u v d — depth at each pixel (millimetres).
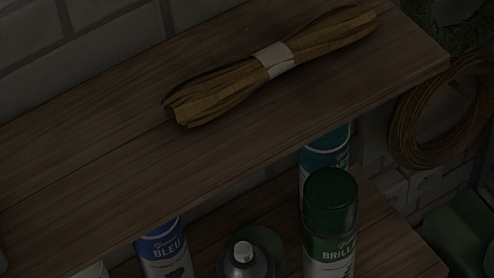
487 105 1294
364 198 1231
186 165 825
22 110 902
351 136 1342
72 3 828
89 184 822
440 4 1119
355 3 883
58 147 848
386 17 908
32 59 858
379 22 884
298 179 1255
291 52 858
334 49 876
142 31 917
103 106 870
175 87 849
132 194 813
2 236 800
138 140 844
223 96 833
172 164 827
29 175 833
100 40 891
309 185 950
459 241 1502
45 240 794
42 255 786
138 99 871
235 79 842
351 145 1357
